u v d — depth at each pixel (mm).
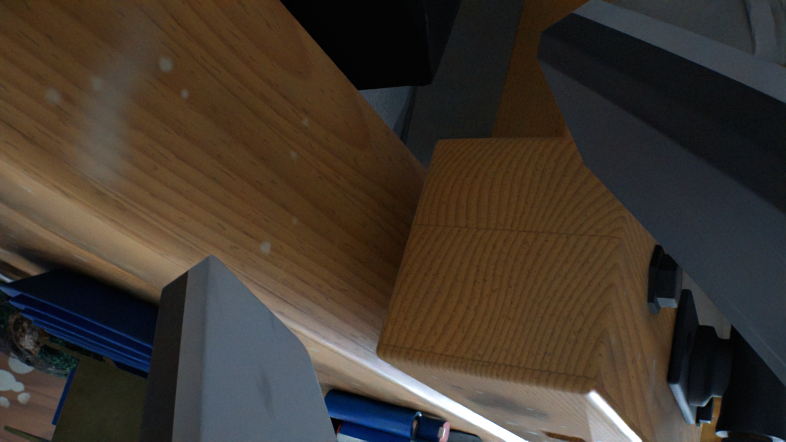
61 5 134
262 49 189
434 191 229
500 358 190
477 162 225
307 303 212
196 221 172
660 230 65
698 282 63
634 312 212
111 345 237
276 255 199
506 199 213
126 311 240
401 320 212
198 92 170
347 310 231
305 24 593
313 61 209
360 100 231
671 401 305
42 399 595
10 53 125
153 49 157
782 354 50
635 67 54
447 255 214
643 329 228
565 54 65
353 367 247
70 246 194
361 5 567
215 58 174
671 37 54
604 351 181
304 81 206
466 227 216
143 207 157
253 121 188
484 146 227
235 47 180
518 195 212
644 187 62
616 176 69
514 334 191
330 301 222
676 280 226
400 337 209
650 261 231
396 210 254
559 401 194
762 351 55
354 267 233
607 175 73
